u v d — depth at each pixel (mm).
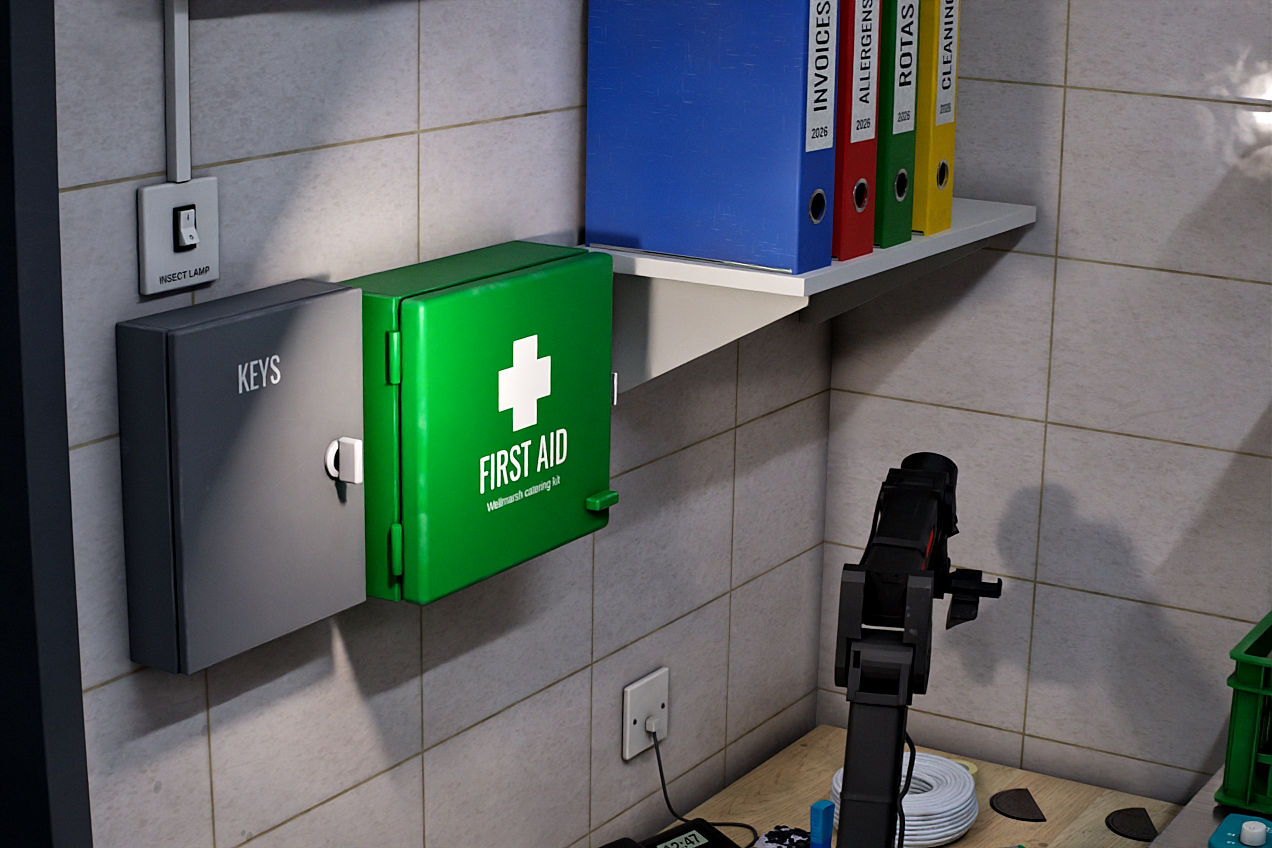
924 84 2320
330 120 1901
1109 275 2568
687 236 2179
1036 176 2593
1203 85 2461
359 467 1859
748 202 2132
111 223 1696
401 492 1915
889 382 2751
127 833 1807
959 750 2800
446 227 2066
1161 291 2538
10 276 1624
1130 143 2522
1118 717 2672
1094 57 2524
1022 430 2667
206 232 1775
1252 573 2544
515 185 2151
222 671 1884
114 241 1701
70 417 1688
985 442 2697
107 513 1738
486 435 1968
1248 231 2467
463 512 1955
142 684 1800
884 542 2140
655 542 2480
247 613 1802
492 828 2281
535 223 2189
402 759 2128
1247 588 2550
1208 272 2502
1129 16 2491
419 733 2146
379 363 1898
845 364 2779
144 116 1708
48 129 1622
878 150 2251
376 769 2094
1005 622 2730
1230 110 2450
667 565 2511
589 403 2105
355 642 2039
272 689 1945
